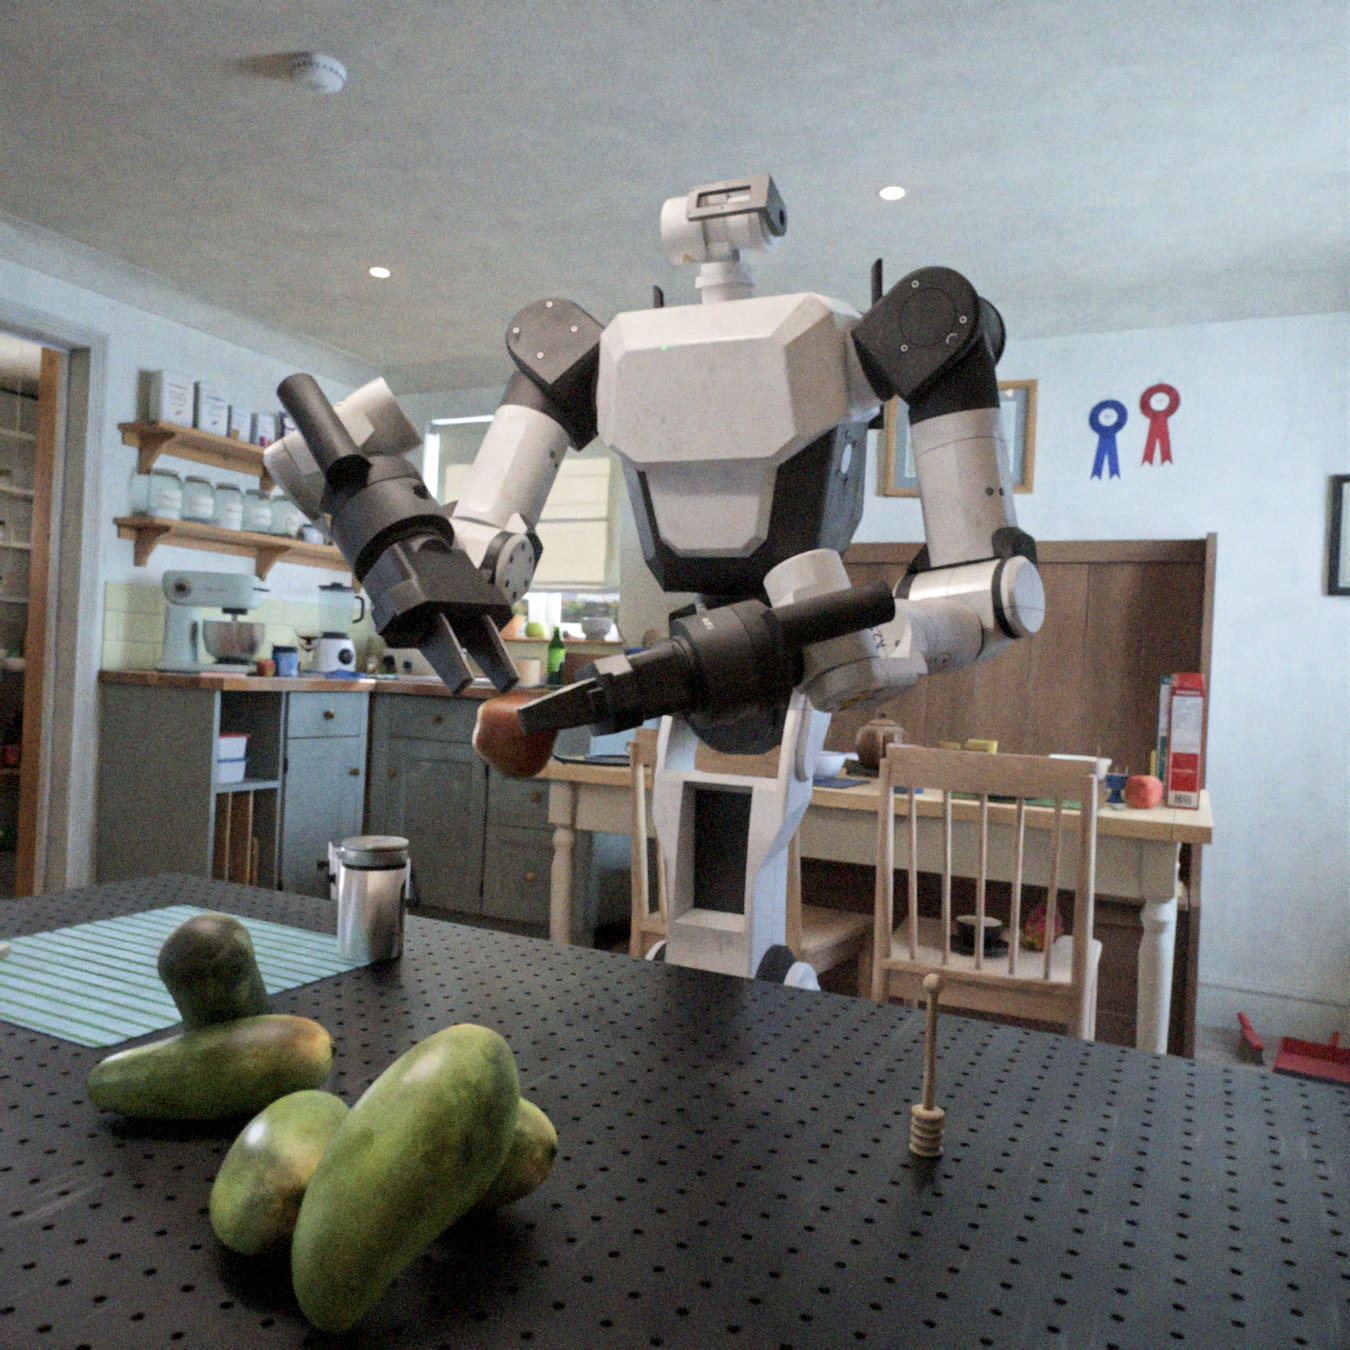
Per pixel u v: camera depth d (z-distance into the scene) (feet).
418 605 2.585
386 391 2.888
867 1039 2.869
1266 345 10.753
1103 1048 2.888
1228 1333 1.616
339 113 8.233
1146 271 10.548
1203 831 6.668
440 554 2.784
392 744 13.068
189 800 11.281
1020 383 11.714
